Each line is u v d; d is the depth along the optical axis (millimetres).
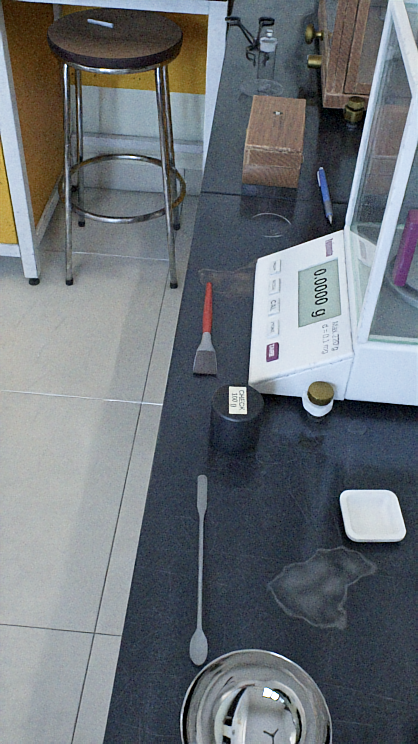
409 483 693
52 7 2108
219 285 896
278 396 766
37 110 2045
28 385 1873
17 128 1835
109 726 529
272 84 1310
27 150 1984
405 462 710
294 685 480
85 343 1993
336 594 609
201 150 2376
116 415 1812
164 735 526
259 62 1376
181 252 2306
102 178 2527
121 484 1665
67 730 1288
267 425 737
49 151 2200
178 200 2068
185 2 1584
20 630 1413
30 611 1441
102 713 1310
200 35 2163
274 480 689
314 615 595
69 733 1285
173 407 750
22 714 1305
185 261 2274
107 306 2106
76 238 2338
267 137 1042
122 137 2383
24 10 1865
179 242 2344
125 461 1712
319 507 669
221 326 842
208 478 688
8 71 1735
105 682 1349
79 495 1639
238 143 1152
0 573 1497
